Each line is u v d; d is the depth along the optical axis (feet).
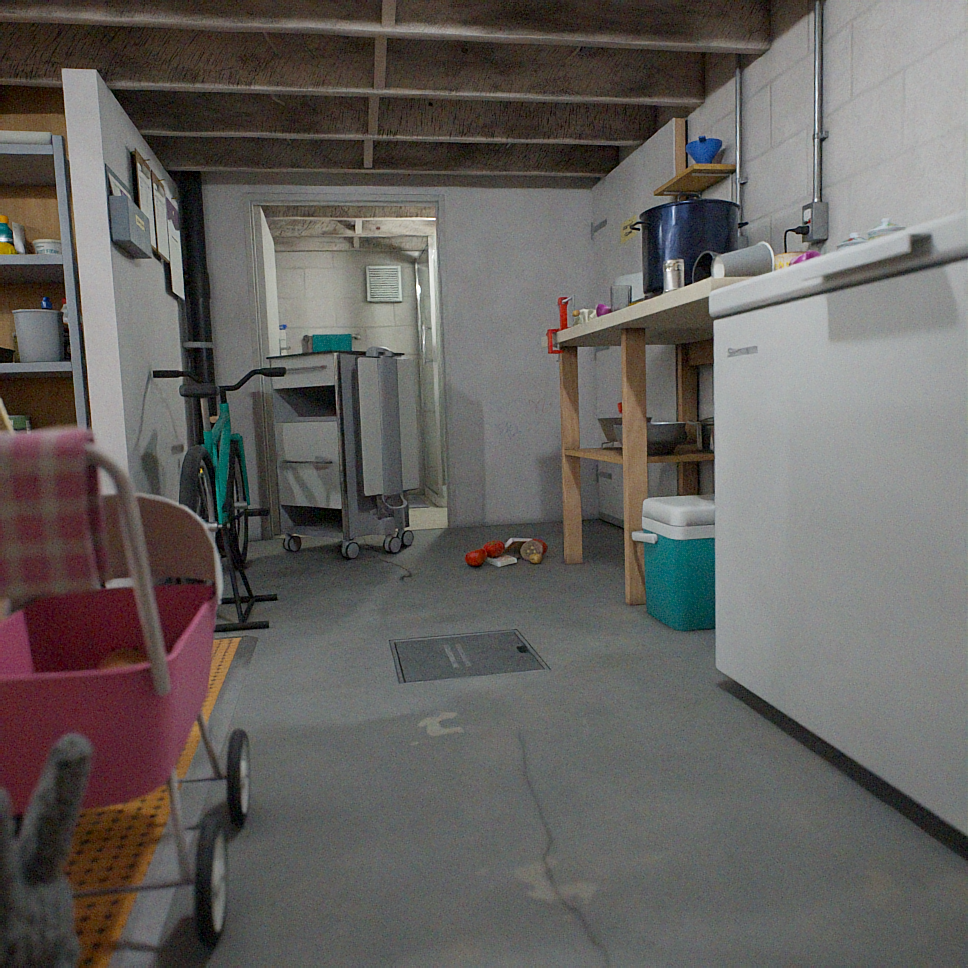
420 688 5.867
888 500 3.795
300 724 5.272
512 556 10.701
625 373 7.806
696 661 6.245
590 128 10.998
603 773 4.419
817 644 4.429
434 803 4.153
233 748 3.910
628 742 4.808
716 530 5.543
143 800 4.260
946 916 3.115
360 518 11.153
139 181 9.425
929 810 3.644
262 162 11.698
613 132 11.063
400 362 11.209
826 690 4.369
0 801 2.008
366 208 14.896
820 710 4.434
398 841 3.800
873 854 3.550
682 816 3.933
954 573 3.410
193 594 4.138
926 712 3.621
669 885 3.378
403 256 18.345
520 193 13.295
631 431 7.863
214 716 5.406
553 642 6.879
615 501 13.012
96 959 3.017
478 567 10.203
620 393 12.521
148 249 9.240
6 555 2.270
